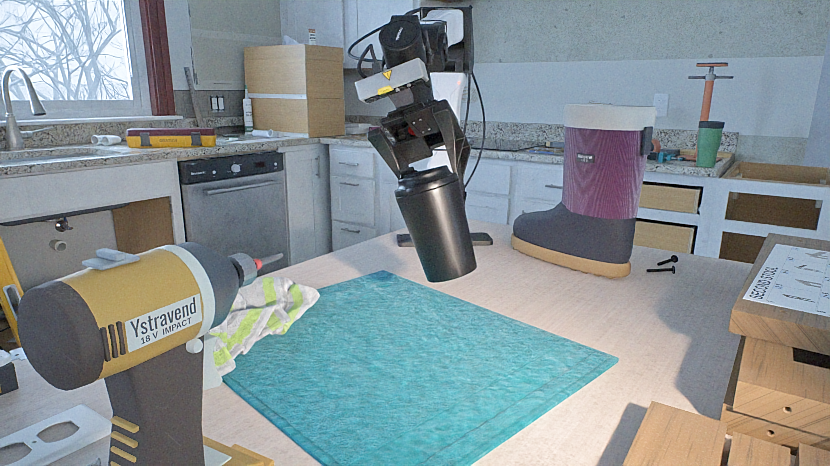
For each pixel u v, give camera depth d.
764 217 2.564
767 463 0.444
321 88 3.240
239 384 0.586
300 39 3.608
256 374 0.607
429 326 0.734
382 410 0.541
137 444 0.313
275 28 3.674
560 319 0.771
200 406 0.344
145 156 2.379
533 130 3.134
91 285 0.276
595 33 2.853
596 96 2.916
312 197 3.279
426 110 0.706
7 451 0.483
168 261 0.312
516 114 3.194
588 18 2.857
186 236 2.650
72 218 2.810
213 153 2.654
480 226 1.291
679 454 0.453
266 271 3.030
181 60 3.162
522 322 0.750
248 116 3.394
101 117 2.882
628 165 0.874
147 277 0.296
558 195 2.474
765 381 0.494
